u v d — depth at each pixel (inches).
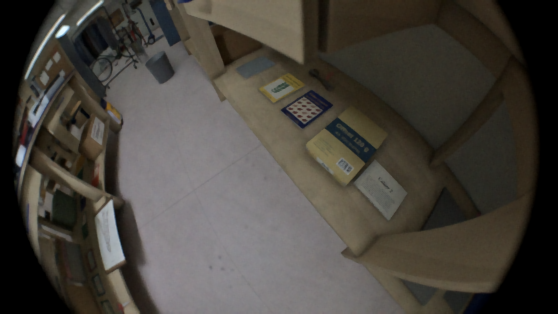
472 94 11.35
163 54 51.31
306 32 4.00
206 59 34.22
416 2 5.25
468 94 12.12
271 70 37.73
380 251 13.71
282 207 30.53
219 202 32.15
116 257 17.64
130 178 37.27
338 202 21.67
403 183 21.24
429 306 8.66
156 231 29.27
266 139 28.10
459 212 15.26
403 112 27.42
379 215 19.68
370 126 24.78
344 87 32.55
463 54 9.77
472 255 2.49
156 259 25.66
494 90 6.12
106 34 46.91
